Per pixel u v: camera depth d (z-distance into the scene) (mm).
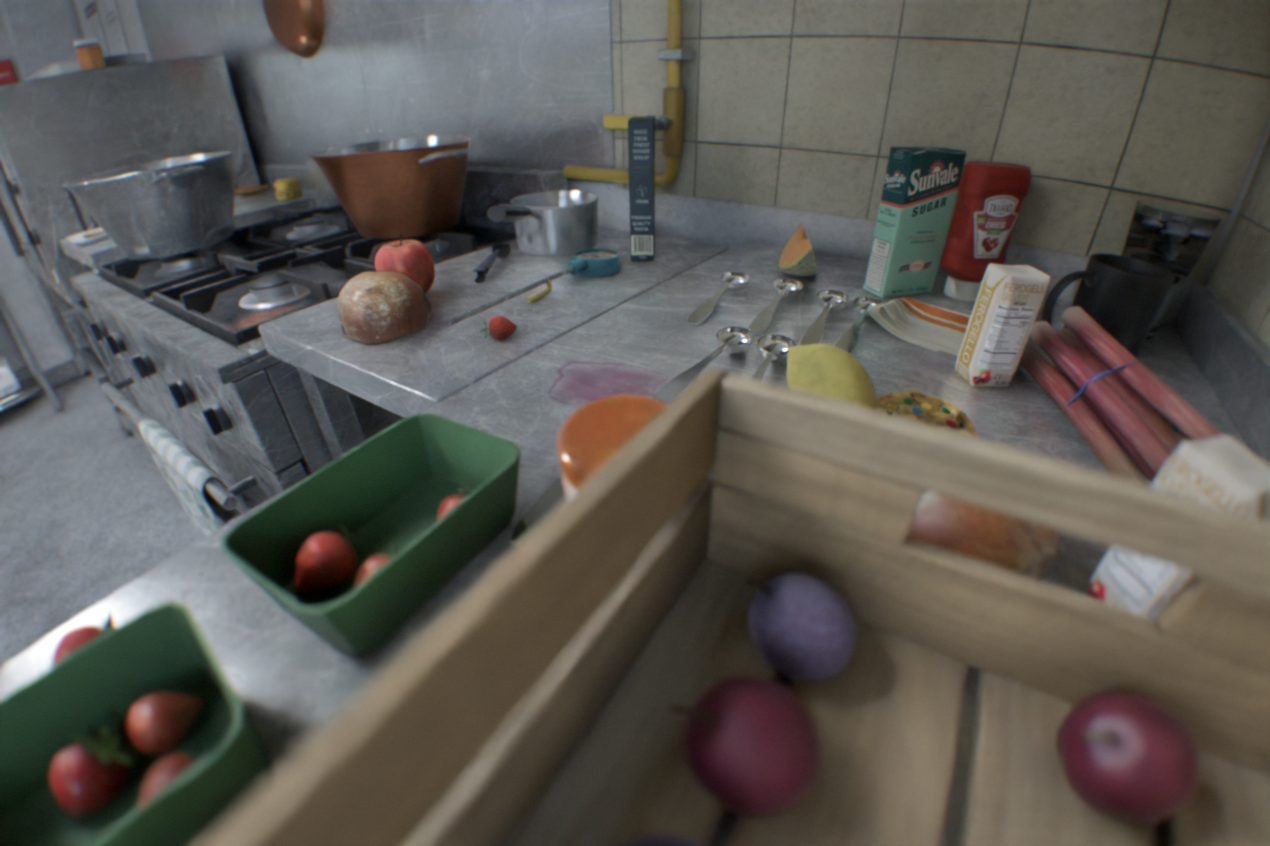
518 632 141
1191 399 460
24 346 1998
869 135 717
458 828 141
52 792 177
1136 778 152
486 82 1009
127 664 200
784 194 822
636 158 708
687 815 184
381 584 231
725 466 247
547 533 149
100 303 855
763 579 272
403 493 336
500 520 306
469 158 1131
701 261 797
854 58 678
